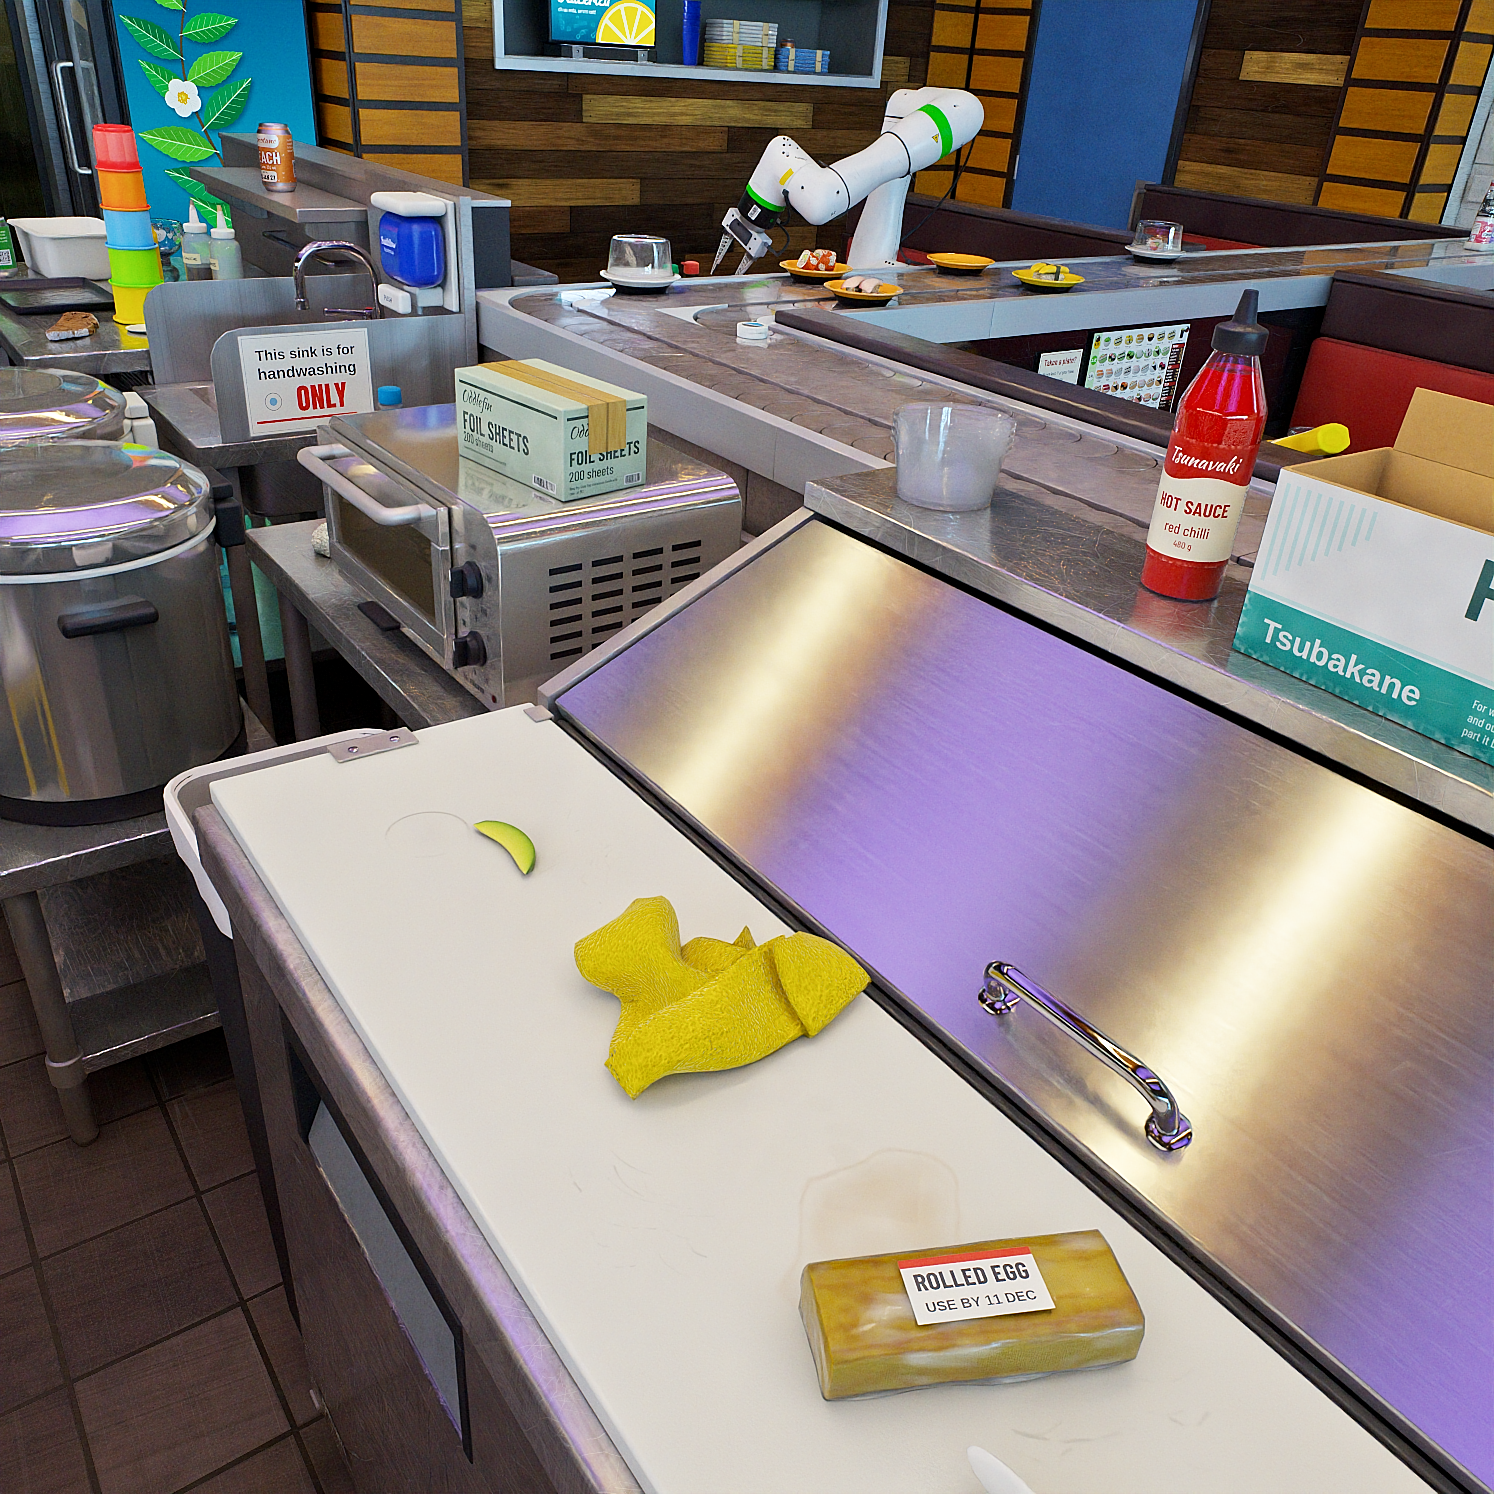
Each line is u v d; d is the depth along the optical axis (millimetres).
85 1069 1765
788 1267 628
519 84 4685
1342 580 841
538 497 1282
